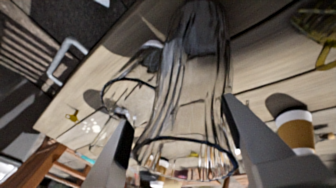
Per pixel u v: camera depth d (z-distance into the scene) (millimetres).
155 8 182
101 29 699
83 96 367
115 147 88
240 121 69
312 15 162
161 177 568
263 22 175
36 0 640
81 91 351
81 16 657
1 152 938
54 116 476
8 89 992
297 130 247
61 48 258
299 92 243
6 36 819
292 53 194
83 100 381
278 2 156
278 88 247
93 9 625
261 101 281
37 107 1146
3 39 840
